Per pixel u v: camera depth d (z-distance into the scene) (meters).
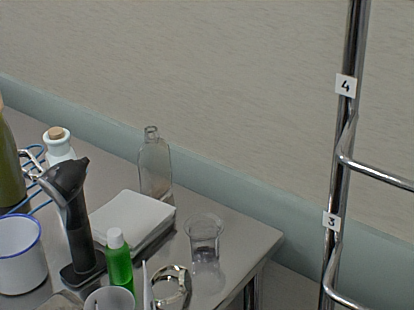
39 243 0.881
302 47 0.865
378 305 0.988
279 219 1.028
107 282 0.905
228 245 0.955
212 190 1.095
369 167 0.585
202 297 0.877
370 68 0.817
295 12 0.844
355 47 0.616
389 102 0.825
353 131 0.638
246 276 0.911
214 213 1.013
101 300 0.848
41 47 1.235
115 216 0.979
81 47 1.159
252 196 1.042
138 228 0.956
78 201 0.840
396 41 0.777
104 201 1.046
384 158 0.873
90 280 0.909
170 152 1.123
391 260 0.926
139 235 0.944
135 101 1.141
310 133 0.931
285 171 0.999
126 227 0.958
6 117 1.260
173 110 1.090
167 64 1.043
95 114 1.220
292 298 1.145
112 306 0.858
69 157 0.996
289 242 1.039
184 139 1.110
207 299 0.874
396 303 0.961
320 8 0.818
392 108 0.826
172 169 1.135
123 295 0.845
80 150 1.163
